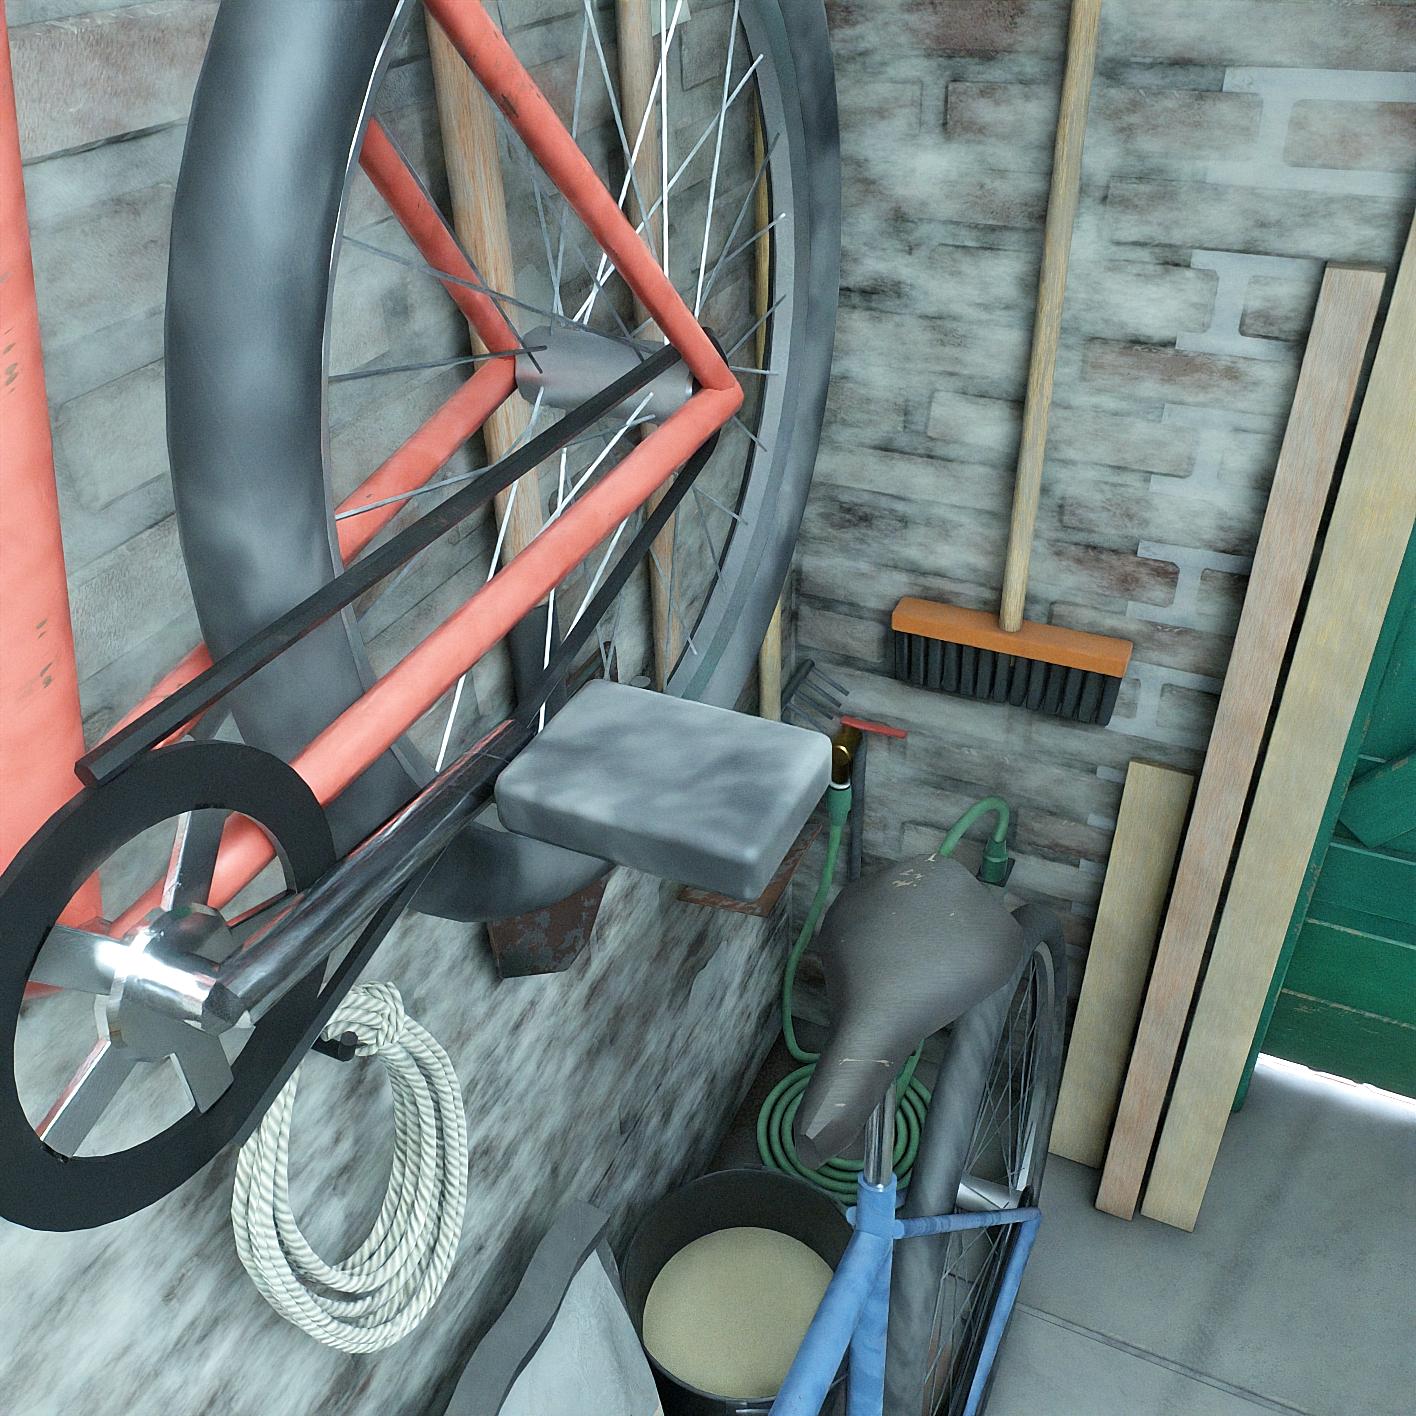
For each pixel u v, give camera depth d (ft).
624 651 3.947
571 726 1.345
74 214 1.909
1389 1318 5.321
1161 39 3.653
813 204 2.362
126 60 1.909
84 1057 2.286
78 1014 2.279
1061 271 3.995
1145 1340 5.277
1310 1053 6.193
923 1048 6.438
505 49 1.271
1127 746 4.978
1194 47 3.630
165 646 2.272
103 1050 1.058
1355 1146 5.997
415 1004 3.323
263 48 1.130
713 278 1.977
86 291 1.940
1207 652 4.618
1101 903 5.289
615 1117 4.834
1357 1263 5.523
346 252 2.465
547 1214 4.445
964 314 4.321
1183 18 3.603
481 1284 4.036
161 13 1.946
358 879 1.181
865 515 4.915
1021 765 5.247
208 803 1.104
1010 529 4.562
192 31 2.003
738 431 4.390
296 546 1.259
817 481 4.935
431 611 2.966
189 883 1.104
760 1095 6.332
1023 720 5.174
